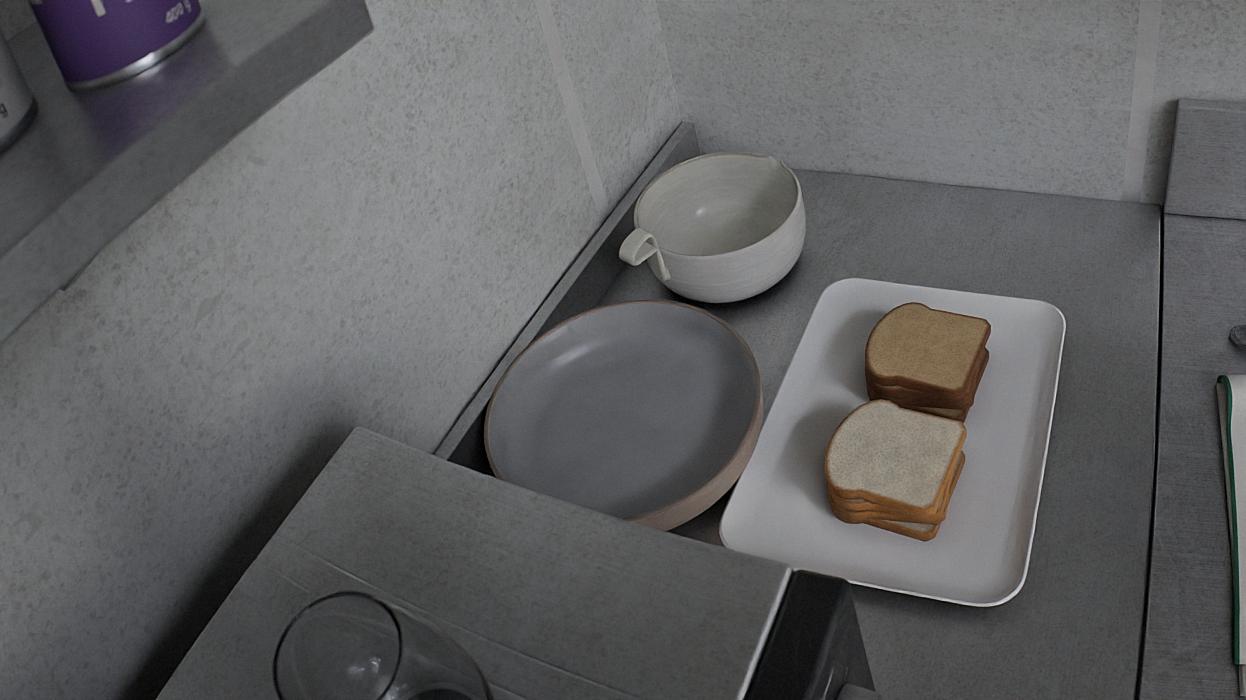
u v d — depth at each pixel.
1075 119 1.047
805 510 0.728
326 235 0.603
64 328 0.375
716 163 1.071
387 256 0.672
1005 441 0.781
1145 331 0.890
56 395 0.364
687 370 0.863
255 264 0.533
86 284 0.393
